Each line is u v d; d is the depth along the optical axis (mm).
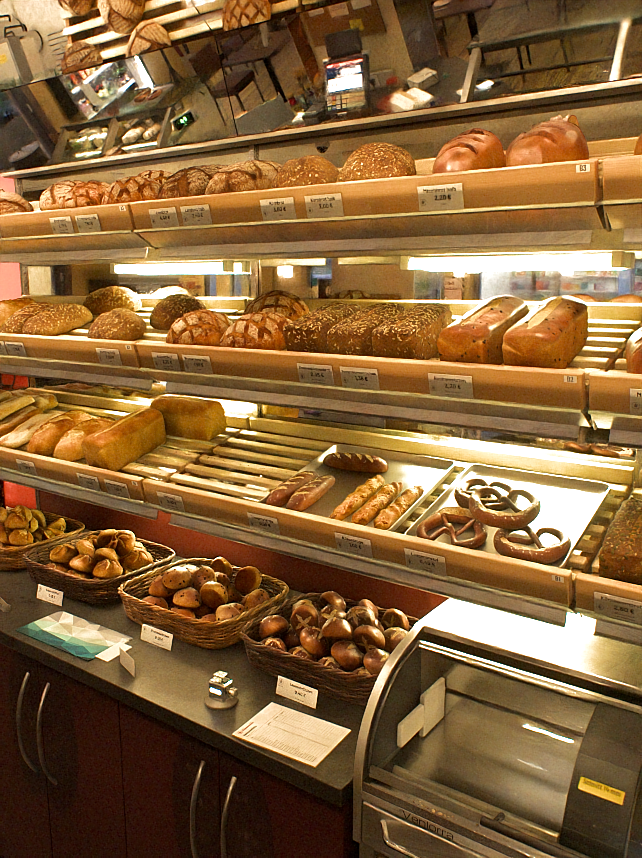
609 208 1224
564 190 1246
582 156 1339
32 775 2125
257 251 1727
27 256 2243
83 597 2254
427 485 1773
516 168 1277
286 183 1594
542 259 1696
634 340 1297
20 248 2222
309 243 1642
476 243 1417
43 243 2129
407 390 1481
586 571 1437
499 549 1454
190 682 1813
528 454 1799
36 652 1987
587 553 1462
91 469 2091
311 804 1497
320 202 1521
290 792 1527
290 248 1672
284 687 1748
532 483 1707
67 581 2279
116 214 1883
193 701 1730
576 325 1409
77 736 1958
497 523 1500
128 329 2039
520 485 1707
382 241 1536
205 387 1892
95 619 2155
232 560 2521
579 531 1501
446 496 1699
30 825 2176
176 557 2649
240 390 1825
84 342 2024
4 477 2493
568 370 1286
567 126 1331
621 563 1298
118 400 2646
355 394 1582
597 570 1396
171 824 1777
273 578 2235
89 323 2355
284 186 1598
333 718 1663
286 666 1801
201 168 1845
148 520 2744
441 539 1551
